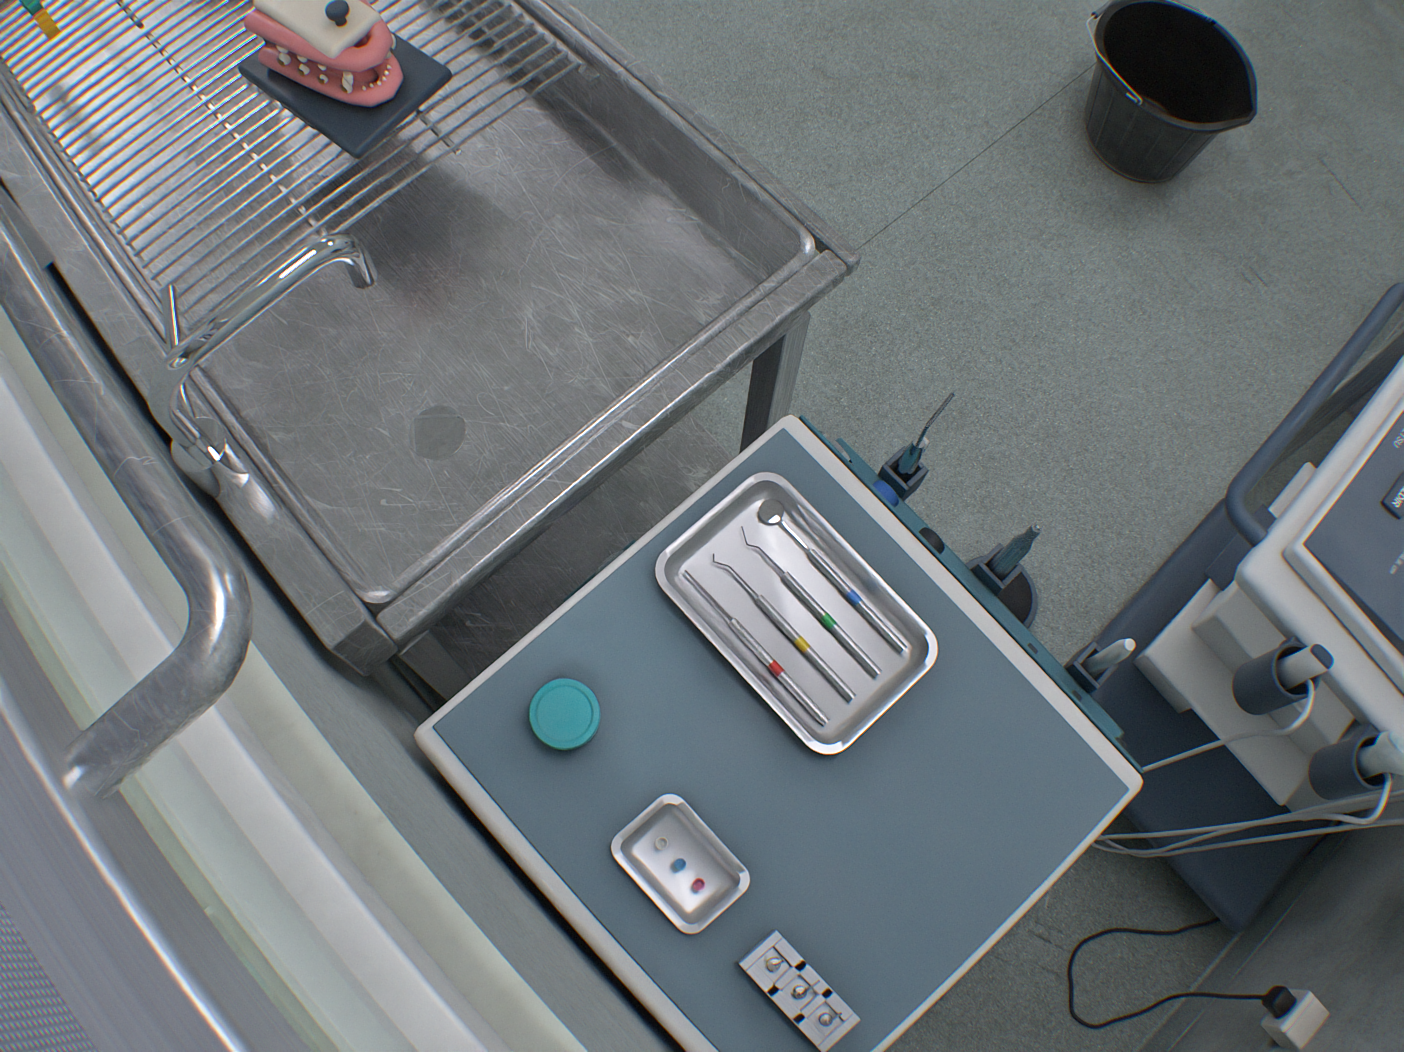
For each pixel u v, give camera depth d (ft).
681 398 3.424
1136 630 5.612
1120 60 6.993
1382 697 3.211
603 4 7.497
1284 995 4.193
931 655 3.148
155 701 0.521
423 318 3.960
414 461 3.794
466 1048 1.729
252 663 2.103
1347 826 3.627
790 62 7.343
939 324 6.734
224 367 3.901
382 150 4.187
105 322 3.171
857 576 3.257
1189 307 6.811
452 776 3.109
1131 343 6.720
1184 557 5.740
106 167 4.185
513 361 3.909
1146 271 6.884
